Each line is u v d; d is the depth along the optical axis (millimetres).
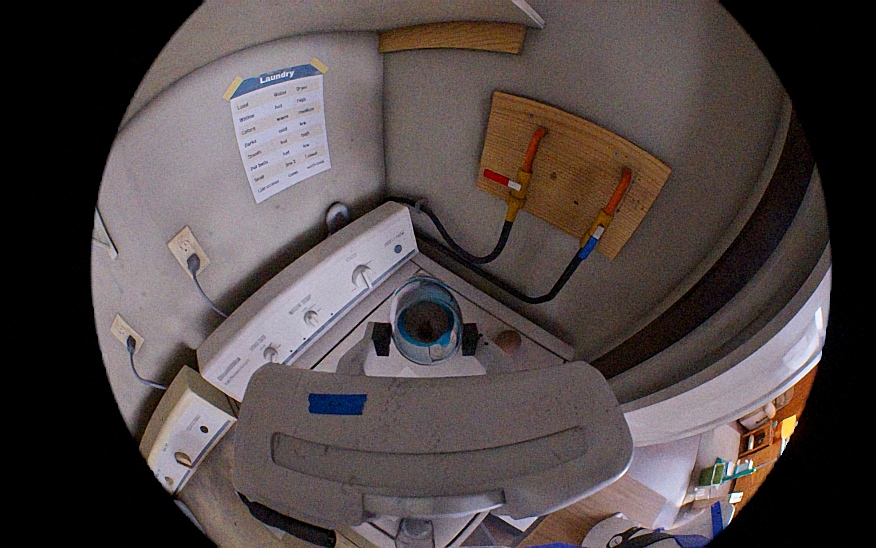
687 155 199
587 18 153
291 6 69
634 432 395
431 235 717
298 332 407
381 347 128
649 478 724
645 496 249
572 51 213
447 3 158
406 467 62
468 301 597
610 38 160
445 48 309
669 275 327
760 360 87
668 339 336
